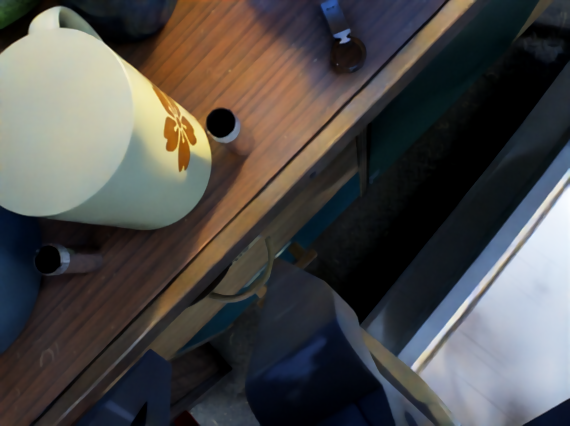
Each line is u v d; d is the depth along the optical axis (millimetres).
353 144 619
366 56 343
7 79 250
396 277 1195
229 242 347
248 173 350
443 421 98
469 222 1036
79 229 368
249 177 349
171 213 330
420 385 106
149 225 333
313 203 734
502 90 1195
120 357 353
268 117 351
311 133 345
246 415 1223
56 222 372
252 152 351
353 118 341
